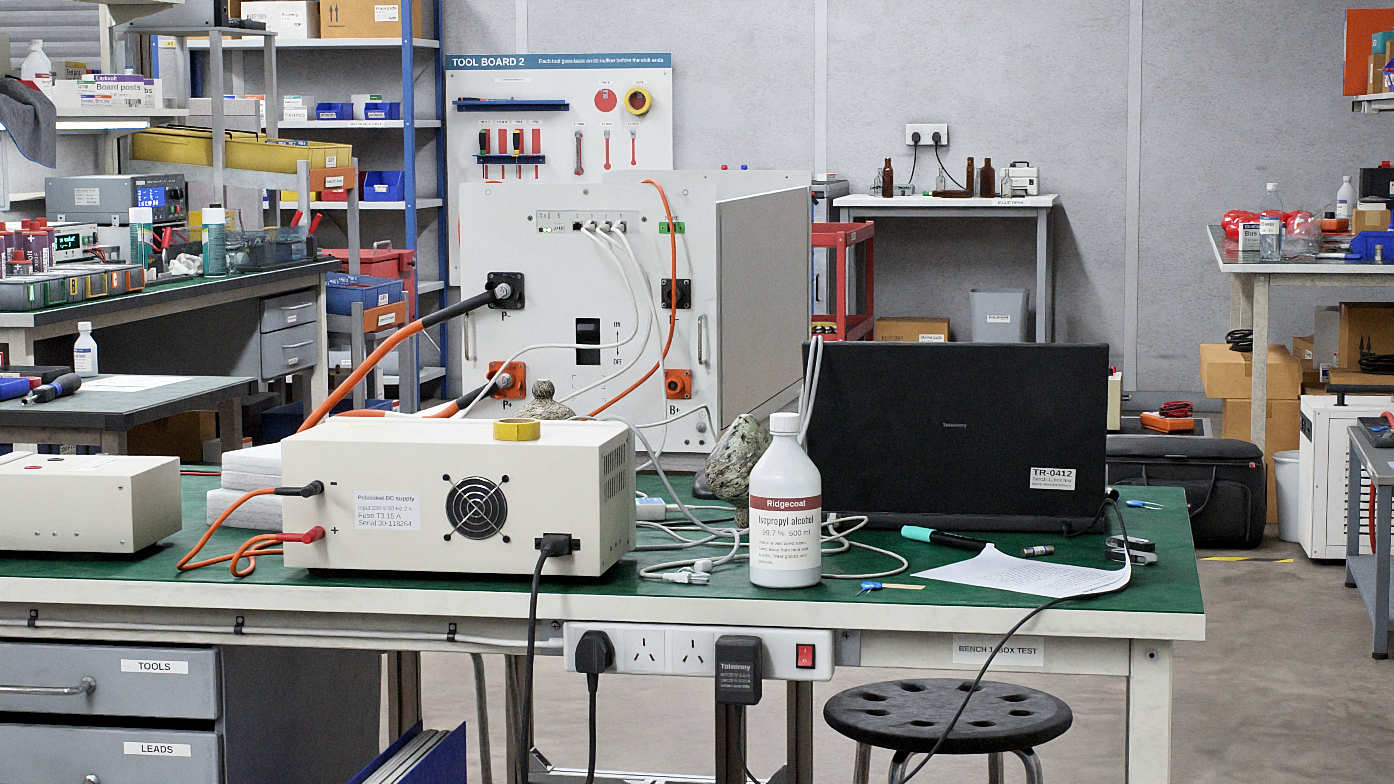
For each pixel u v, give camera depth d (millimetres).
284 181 7279
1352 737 4639
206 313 6761
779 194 3720
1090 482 2653
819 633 2329
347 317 7291
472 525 2404
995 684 3179
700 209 3242
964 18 9723
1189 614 2261
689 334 3266
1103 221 9709
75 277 5511
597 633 2361
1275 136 9536
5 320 5256
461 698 4987
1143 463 6673
